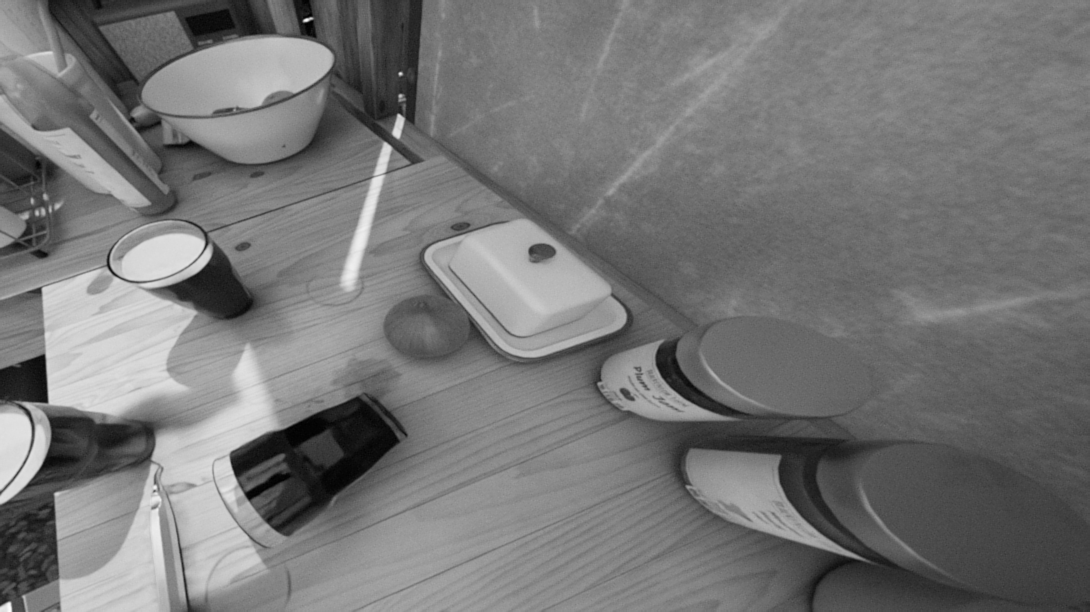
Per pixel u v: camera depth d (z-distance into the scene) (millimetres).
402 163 445
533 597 208
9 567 1008
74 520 263
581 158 334
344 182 438
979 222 168
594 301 251
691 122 244
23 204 500
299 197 433
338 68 633
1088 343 161
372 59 470
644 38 240
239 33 559
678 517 220
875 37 164
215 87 497
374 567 225
